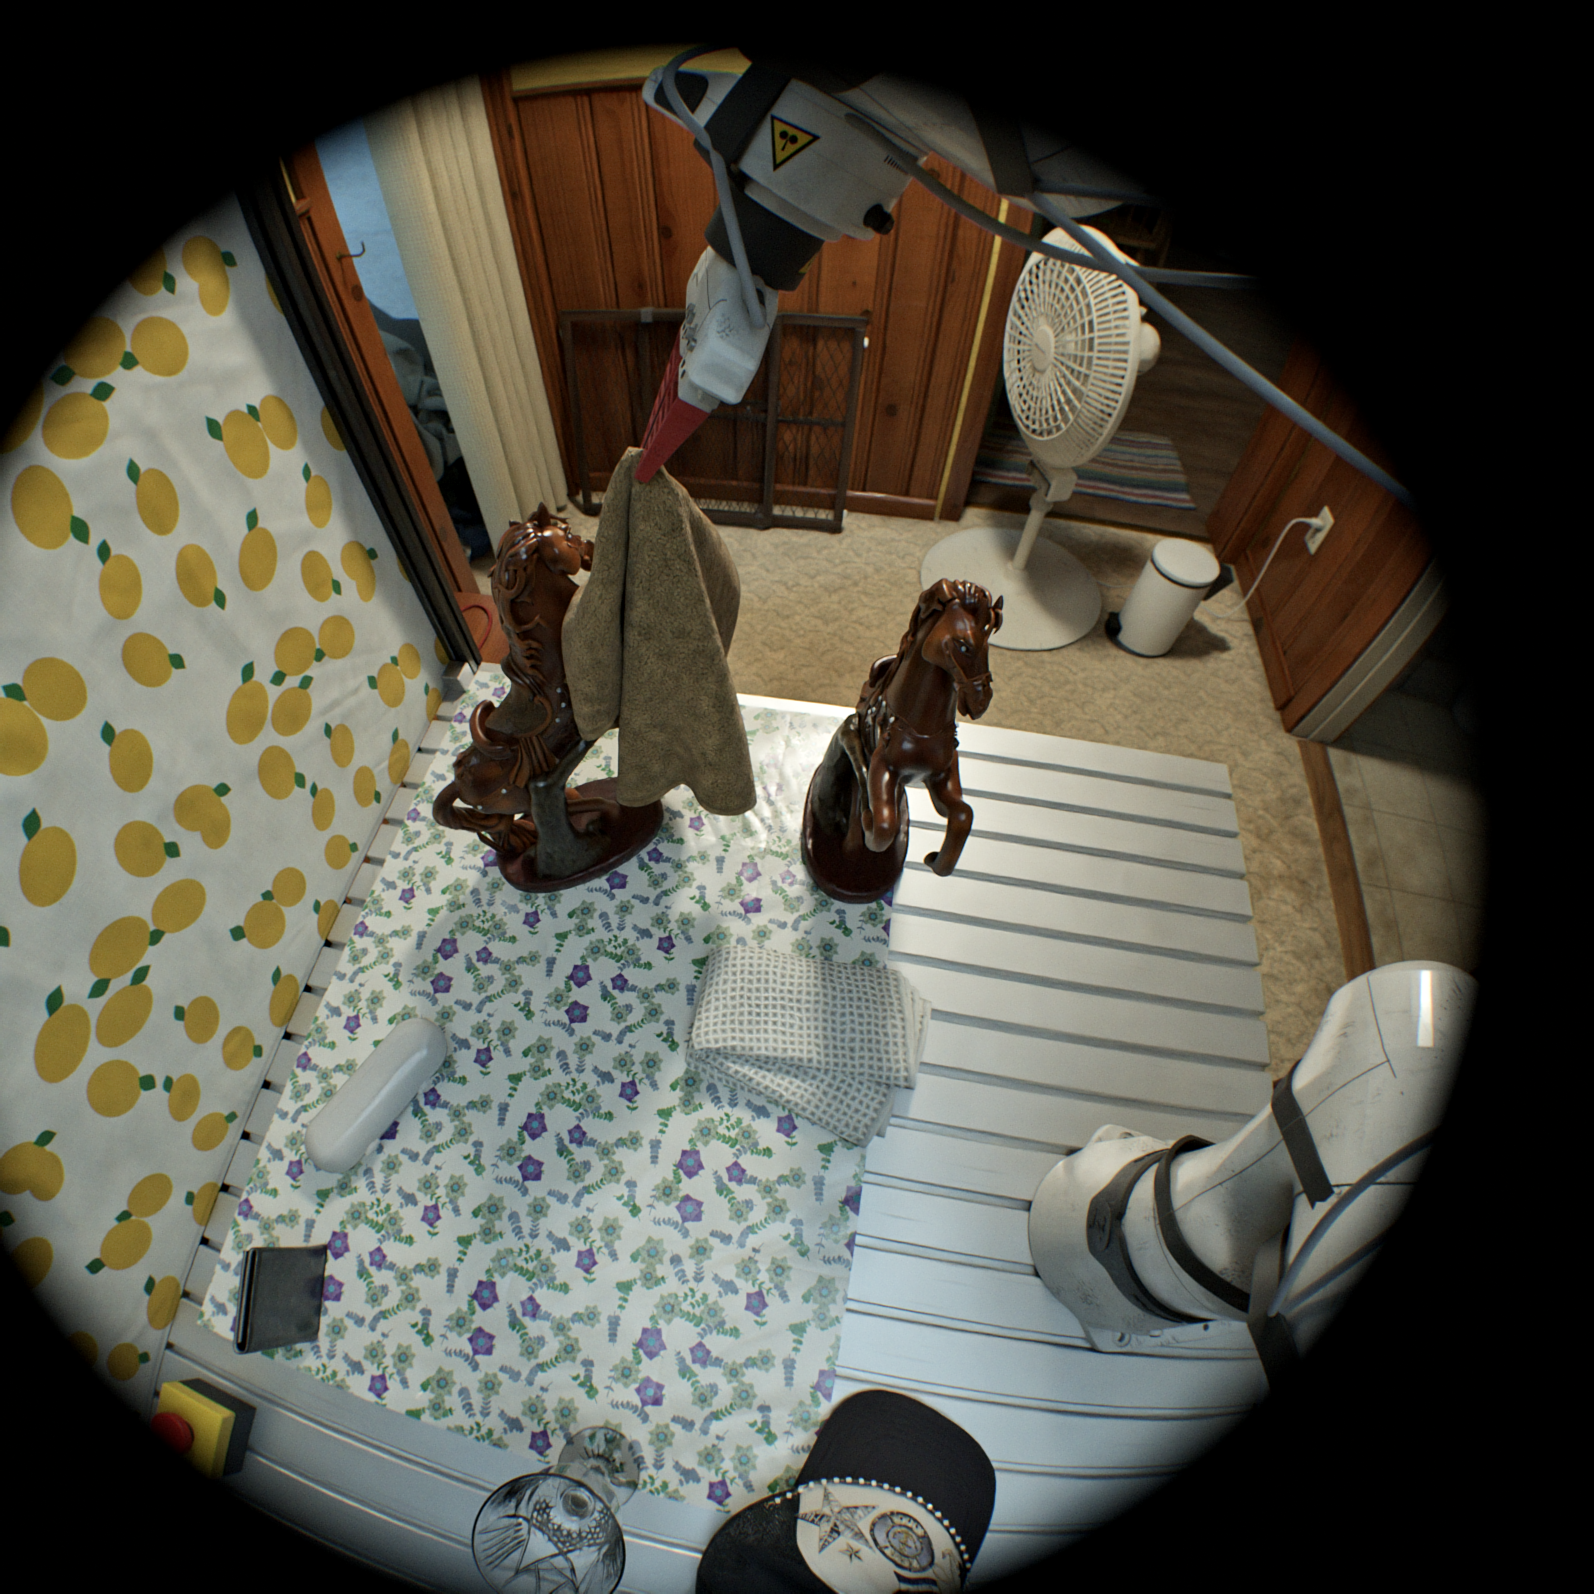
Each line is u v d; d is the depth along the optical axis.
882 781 0.484
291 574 0.594
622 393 2.004
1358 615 1.397
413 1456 0.506
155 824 0.499
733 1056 0.620
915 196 1.391
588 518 2.249
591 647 0.477
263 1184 0.609
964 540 2.051
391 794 0.810
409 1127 0.630
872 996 0.631
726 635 0.578
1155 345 1.314
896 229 1.471
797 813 0.767
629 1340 0.535
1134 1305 0.432
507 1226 0.584
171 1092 0.543
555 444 2.115
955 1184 0.577
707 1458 0.489
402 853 0.776
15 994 0.398
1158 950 0.669
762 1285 0.550
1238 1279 0.335
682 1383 0.517
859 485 2.102
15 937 0.395
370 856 0.779
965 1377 0.504
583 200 1.543
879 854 0.715
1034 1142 0.594
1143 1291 0.411
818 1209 0.576
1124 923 0.679
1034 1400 0.499
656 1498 0.477
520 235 1.611
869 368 1.783
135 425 0.412
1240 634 1.842
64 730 0.413
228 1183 0.611
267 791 0.614
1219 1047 0.611
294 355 0.535
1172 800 0.744
